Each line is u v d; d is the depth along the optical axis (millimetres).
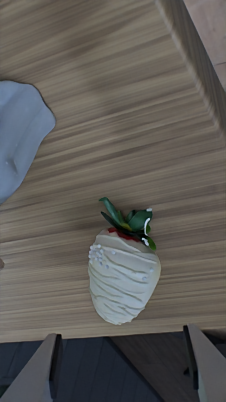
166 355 2059
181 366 2100
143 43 226
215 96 250
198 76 235
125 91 247
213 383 185
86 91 251
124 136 267
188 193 286
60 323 425
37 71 249
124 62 235
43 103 259
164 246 324
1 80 258
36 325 436
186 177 278
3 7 228
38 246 353
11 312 429
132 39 226
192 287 349
